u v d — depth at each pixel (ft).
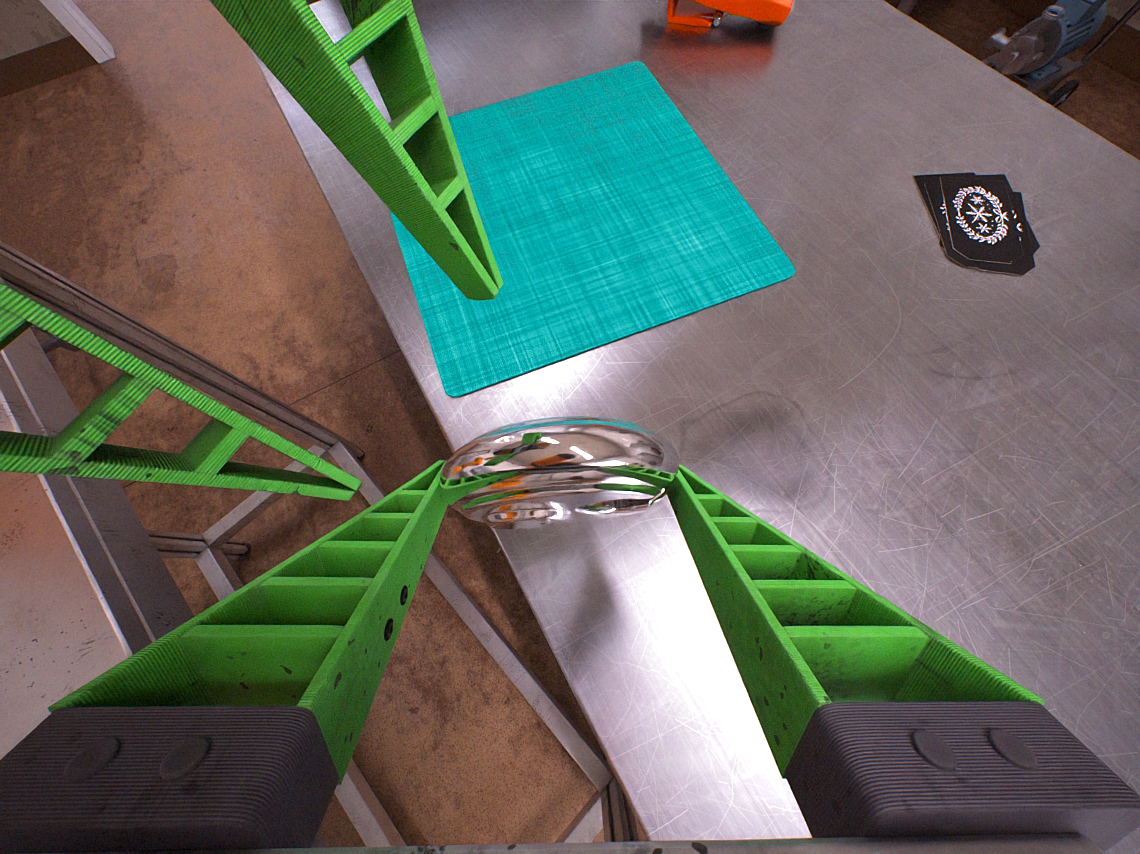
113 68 5.947
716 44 1.347
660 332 0.977
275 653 0.212
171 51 6.032
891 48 1.301
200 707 0.171
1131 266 0.983
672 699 0.719
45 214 4.961
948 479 0.829
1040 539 0.782
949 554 0.780
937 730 0.172
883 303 0.978
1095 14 4.086
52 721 0.164
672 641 0.750
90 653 0.735
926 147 1.147
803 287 1.004
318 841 0.758
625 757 0.693
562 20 1.430
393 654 3.132
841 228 1.061
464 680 3.050
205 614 0.217
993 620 0.739
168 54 6.009
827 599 0.257
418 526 0.309
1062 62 4.484
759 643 0.233
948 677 0.215
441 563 2.963
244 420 0.184
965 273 0.997
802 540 0.801
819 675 0.232
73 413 1.088
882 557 0.784
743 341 0.959
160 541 2.696
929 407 0.883
